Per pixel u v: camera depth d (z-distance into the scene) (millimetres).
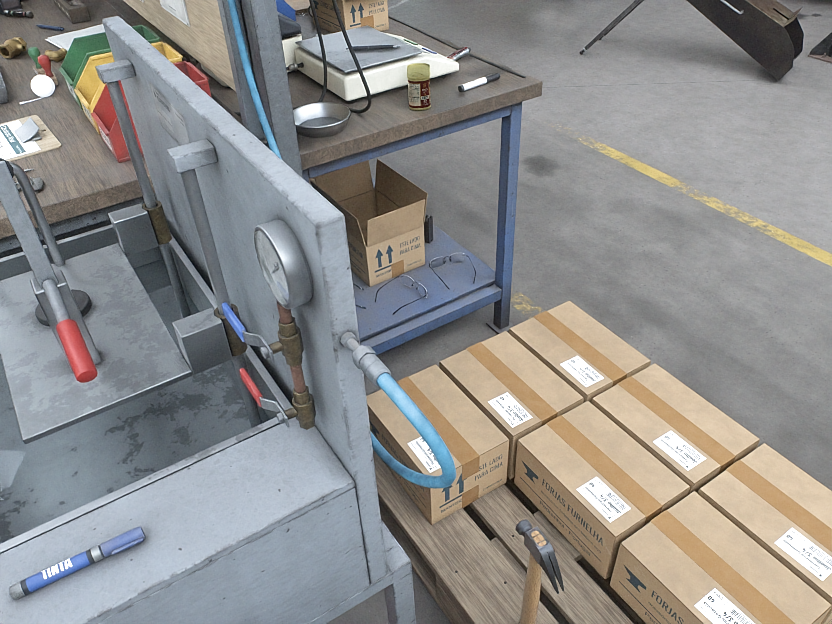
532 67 4298
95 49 1753
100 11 2360
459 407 1680
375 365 656
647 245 2728
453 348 2302
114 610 726
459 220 2929
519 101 1831
